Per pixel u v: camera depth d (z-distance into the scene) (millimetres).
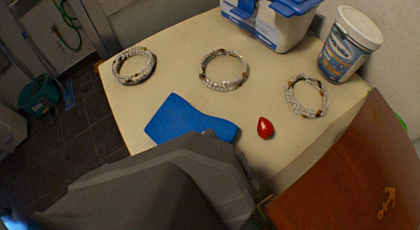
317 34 328
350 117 128
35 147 1010
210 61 288
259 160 198
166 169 56
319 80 243
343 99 235
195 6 416
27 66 1011
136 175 60
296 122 222
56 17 979
